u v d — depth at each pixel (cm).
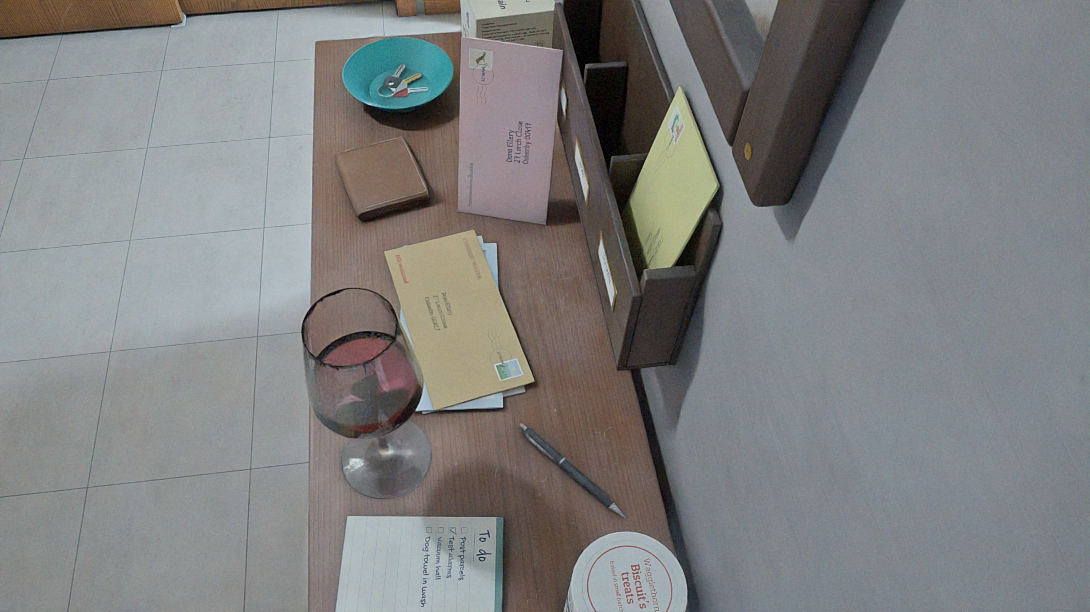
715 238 60.3
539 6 104.1
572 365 87.3
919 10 33.2
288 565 154.6
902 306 36.9
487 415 83.4
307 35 247.1
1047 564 28.9
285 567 154.3
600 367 87.3
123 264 194.2
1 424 168.7
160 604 149.2
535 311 91.2
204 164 214.2
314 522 76.2
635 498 78.9
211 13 251.9
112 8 238.8
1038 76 27.0
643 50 72.5
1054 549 28.5
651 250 69.1
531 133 91.0
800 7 38.2
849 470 43.6
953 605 35.0
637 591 61.8
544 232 97.9
